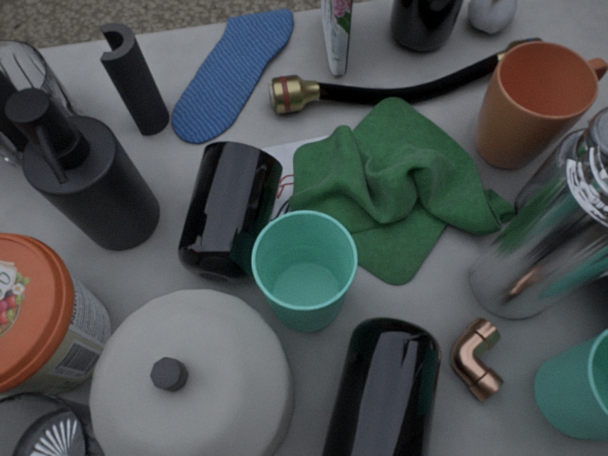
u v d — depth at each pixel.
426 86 0.505
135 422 0.279
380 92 0.503
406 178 0.430
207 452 0.279
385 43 0.553
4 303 0.324
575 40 0.548
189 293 0.336
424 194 0.439
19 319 0.319
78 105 0.527
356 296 0.434
